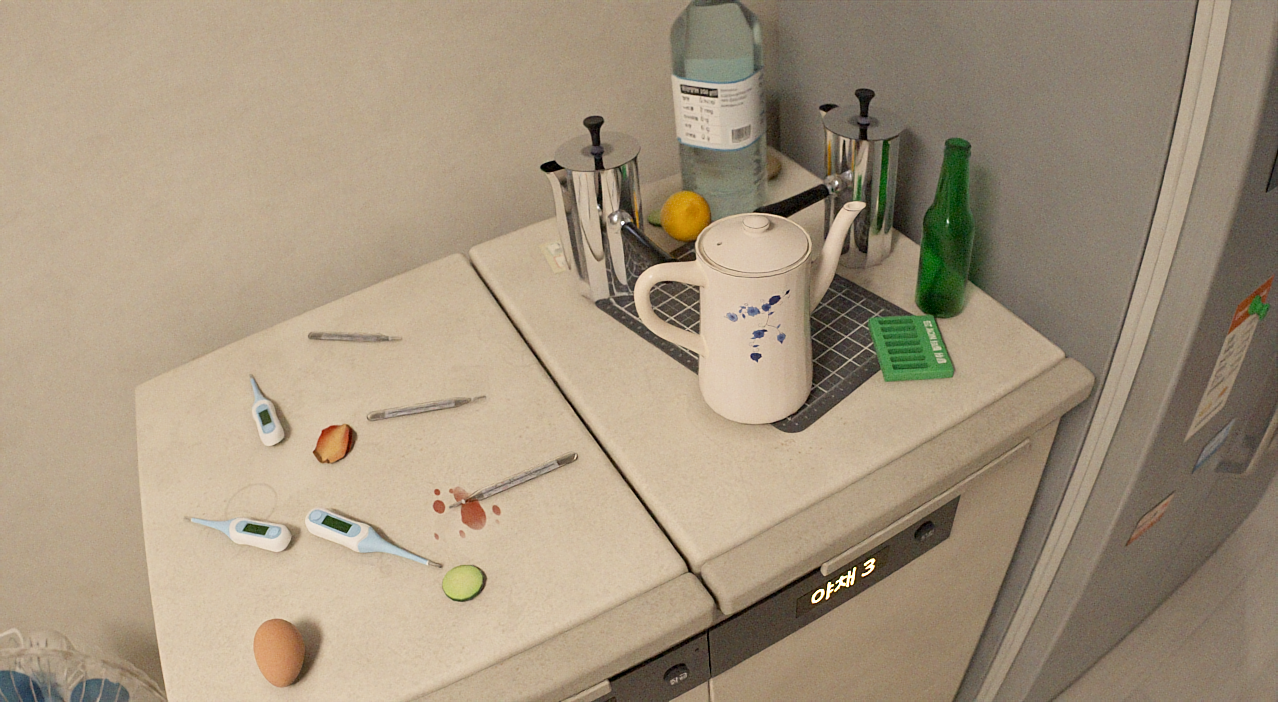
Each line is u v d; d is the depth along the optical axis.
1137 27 0.647
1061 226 0.836
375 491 0.757
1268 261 0.757
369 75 0.947
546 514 0.728
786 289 0.693
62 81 0.738
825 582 0.785
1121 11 0.655
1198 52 0.605
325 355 0.913
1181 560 1.349
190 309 0.978
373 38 0.923
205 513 0.742
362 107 0.965
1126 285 0.782
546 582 0.674
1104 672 1.502
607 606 0.658
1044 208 0.848
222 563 0.696
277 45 0.865
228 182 0.922
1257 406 1.069
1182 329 0.733
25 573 1.011
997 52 0.816
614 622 0.642
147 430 0.837
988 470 0.779
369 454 0.793
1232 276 0.707
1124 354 0.825
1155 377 0.787
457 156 1.071
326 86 0.926
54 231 0.820
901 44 0.942
